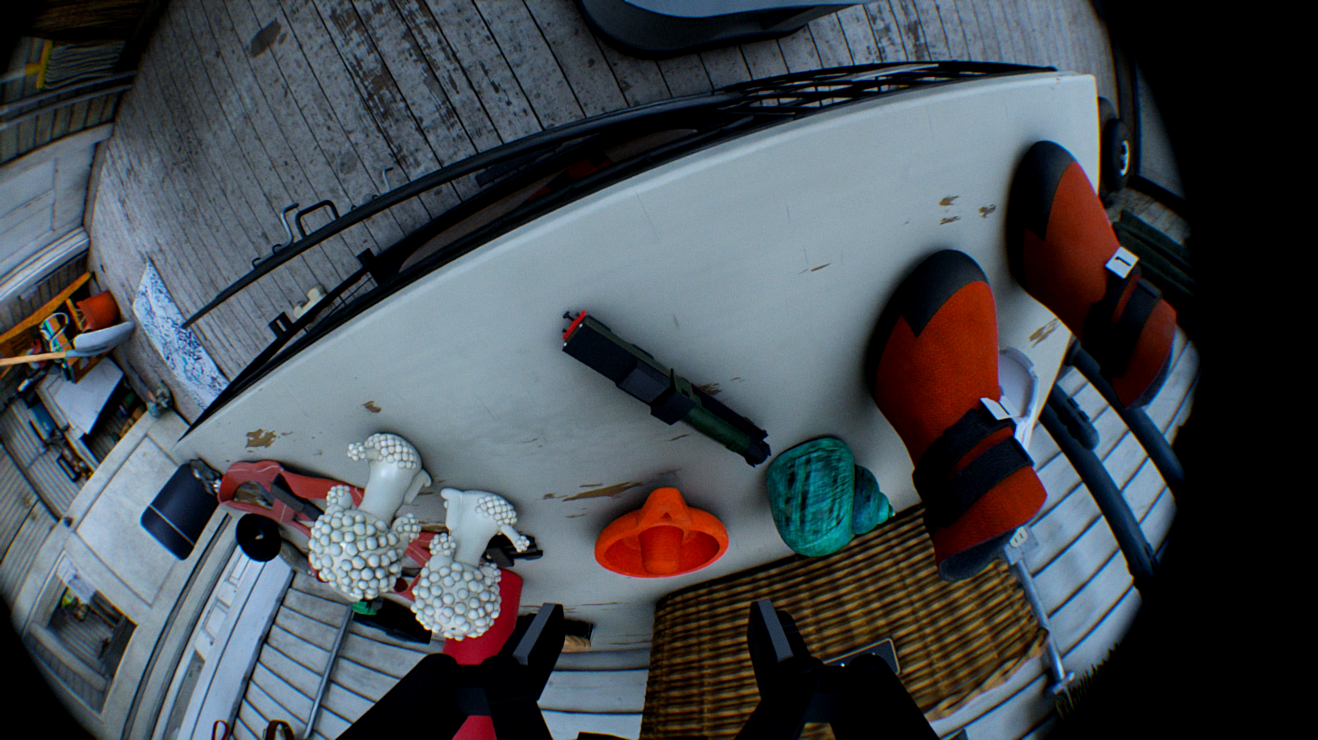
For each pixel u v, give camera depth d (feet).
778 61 1.723
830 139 0.295
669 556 0.594
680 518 0.546
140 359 4.172
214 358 3.681
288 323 1.322
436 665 0.254
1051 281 0.218
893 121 0.266
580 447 0.561
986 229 0.297
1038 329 0.350
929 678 0.291
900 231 0.331
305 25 1.683
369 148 2.246
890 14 1.307
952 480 0.244
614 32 1.561
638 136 2.088
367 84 1.986
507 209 2.228
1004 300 0.342
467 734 0.477
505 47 1.863
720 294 0.406
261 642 2.048
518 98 2.046
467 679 0.257
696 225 0.366
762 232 0.361
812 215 0.342
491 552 0.721
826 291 0.387
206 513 0.916
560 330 0.450
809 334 0.421
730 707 0.508
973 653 0.260
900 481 0.590
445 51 1.878
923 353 0.311
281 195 2.447
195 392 4.213
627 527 0.581
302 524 0.931
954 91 0.224
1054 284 0.214
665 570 0.592
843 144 0.295
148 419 4.095
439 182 0.537
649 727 0.588
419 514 0.749
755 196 0.342
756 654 0.285
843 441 0.523
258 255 2.775
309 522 0.911
